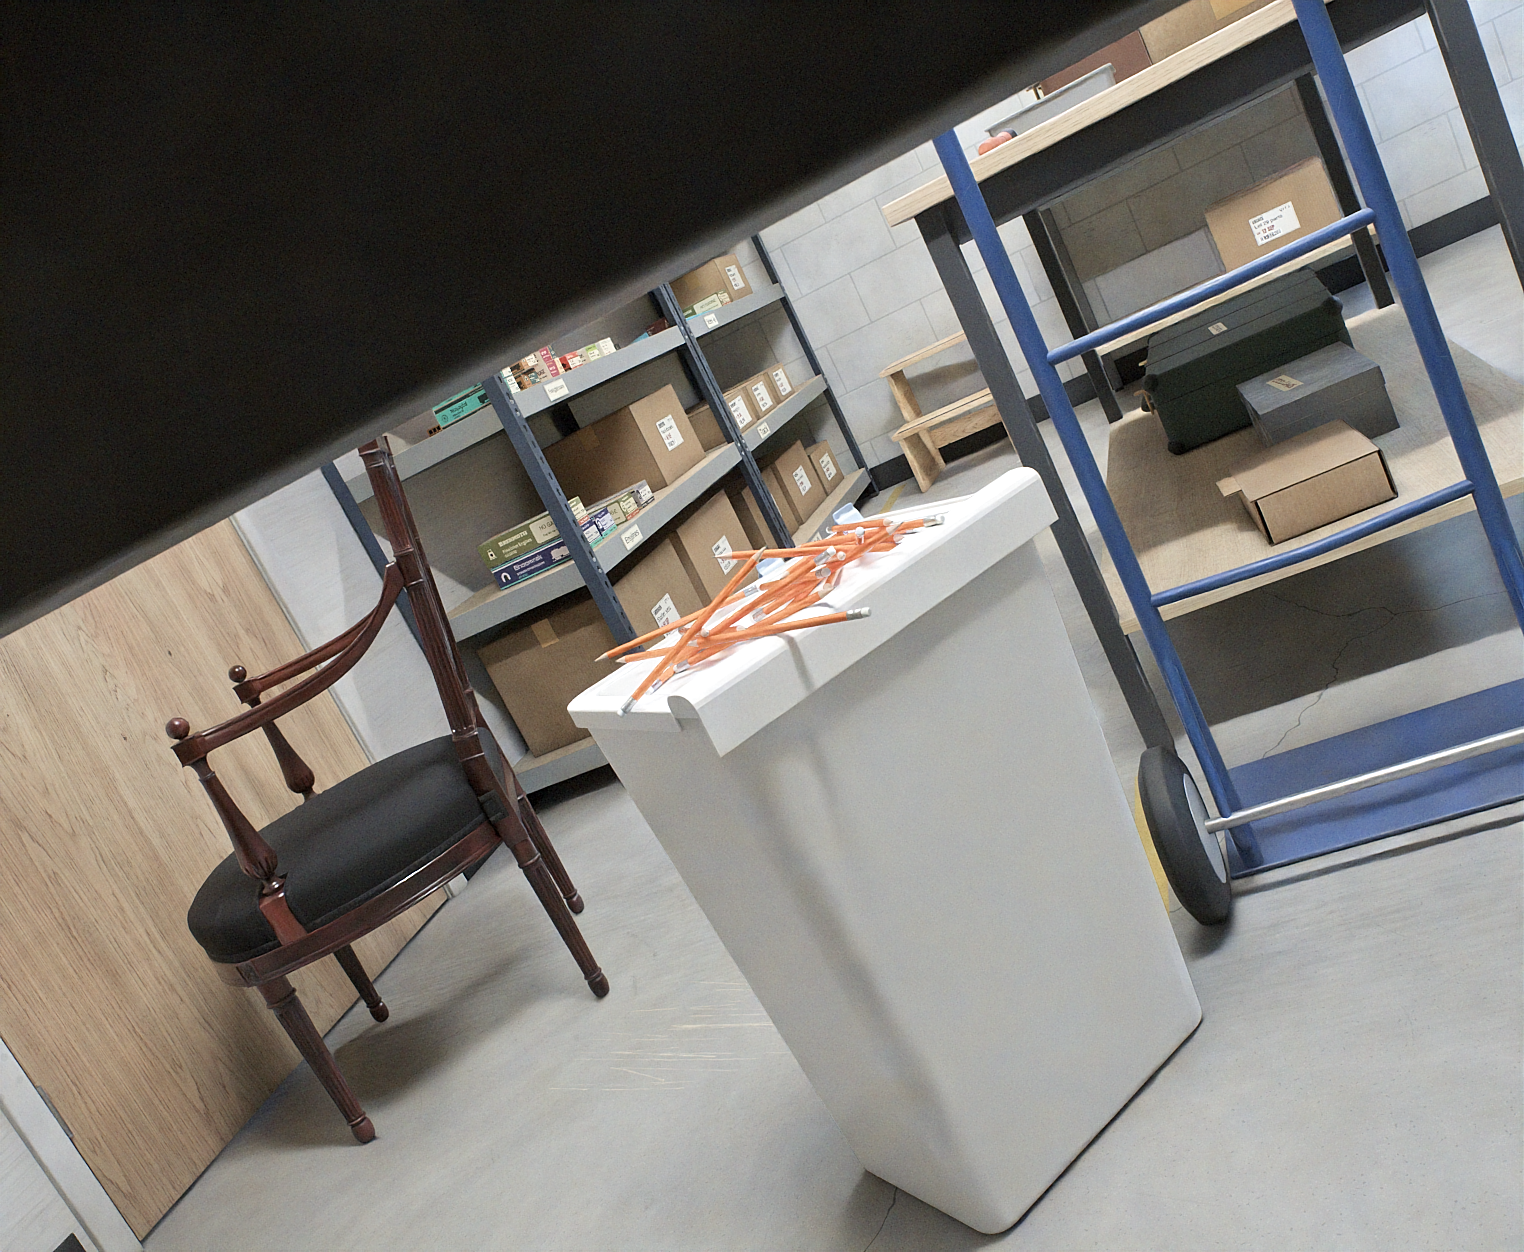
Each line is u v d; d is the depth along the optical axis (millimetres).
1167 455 2540
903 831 1084
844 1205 1286
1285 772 1648
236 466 151
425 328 139
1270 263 1256
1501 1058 1071
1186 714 1418
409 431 3316
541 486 2804
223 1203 1953
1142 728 1829
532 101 127
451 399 2884
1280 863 1469
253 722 1779
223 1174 2051
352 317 140
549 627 3009
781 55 120
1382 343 2563
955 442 5023
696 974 1920
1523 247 1514
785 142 123
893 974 1077
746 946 1204
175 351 147
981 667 1132
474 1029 2116
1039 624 1169
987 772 1134
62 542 161
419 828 1849
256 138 136
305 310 141
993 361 1713
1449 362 1257
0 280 150
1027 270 4749
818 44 119
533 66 126
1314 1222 1008
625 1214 1445
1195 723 1417
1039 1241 1122
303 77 133
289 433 147
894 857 1079
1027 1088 1155
